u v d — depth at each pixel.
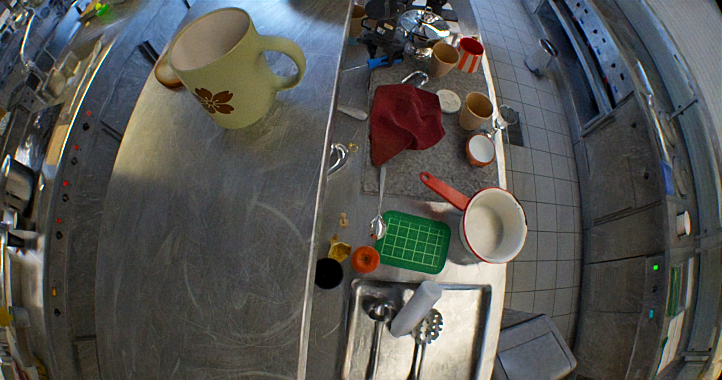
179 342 0.255
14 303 0.441
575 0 1.242
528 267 1.484
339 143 0.696
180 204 0.301
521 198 1.606
